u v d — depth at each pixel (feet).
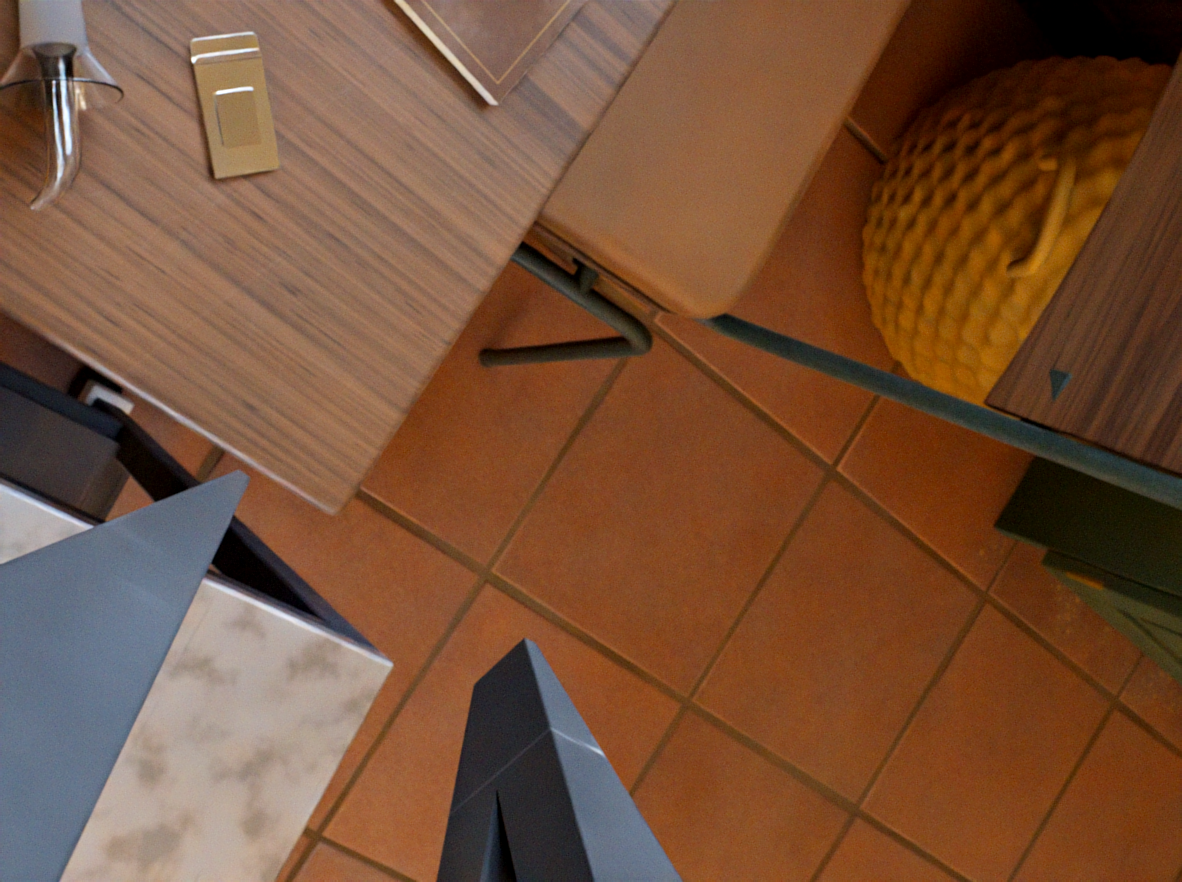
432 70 2.004
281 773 2.275
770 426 5.439
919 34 5.400
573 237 3.267
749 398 5.370
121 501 4.398
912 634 5.960
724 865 5.740
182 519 0.460
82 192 1.829
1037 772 6.452
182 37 1.847
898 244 5.054
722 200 3.373
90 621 0.383
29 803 0.316
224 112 1.873
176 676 2.168
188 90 1.863
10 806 0.311
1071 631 6.379
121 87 1.826
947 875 6.320
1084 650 6.441
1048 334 3.106
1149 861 6.922
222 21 1.866
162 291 1.897
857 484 5.674
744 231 3.417
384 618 4.866
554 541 5.106
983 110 4.921
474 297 2.097
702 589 5.437
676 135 3.286
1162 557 5.380
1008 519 5.998
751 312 5.295
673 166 3.298
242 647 2.206
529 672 0.535
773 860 5.851
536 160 2.100
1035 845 6.538
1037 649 6.302
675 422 5.240
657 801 5.532
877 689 5.931
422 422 4.795
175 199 1.882
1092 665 6.483
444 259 2.065
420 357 2.077
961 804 6.273
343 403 2.038
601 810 0.477
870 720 5.946
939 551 5.934
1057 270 4.546
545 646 5.172
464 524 4.937
